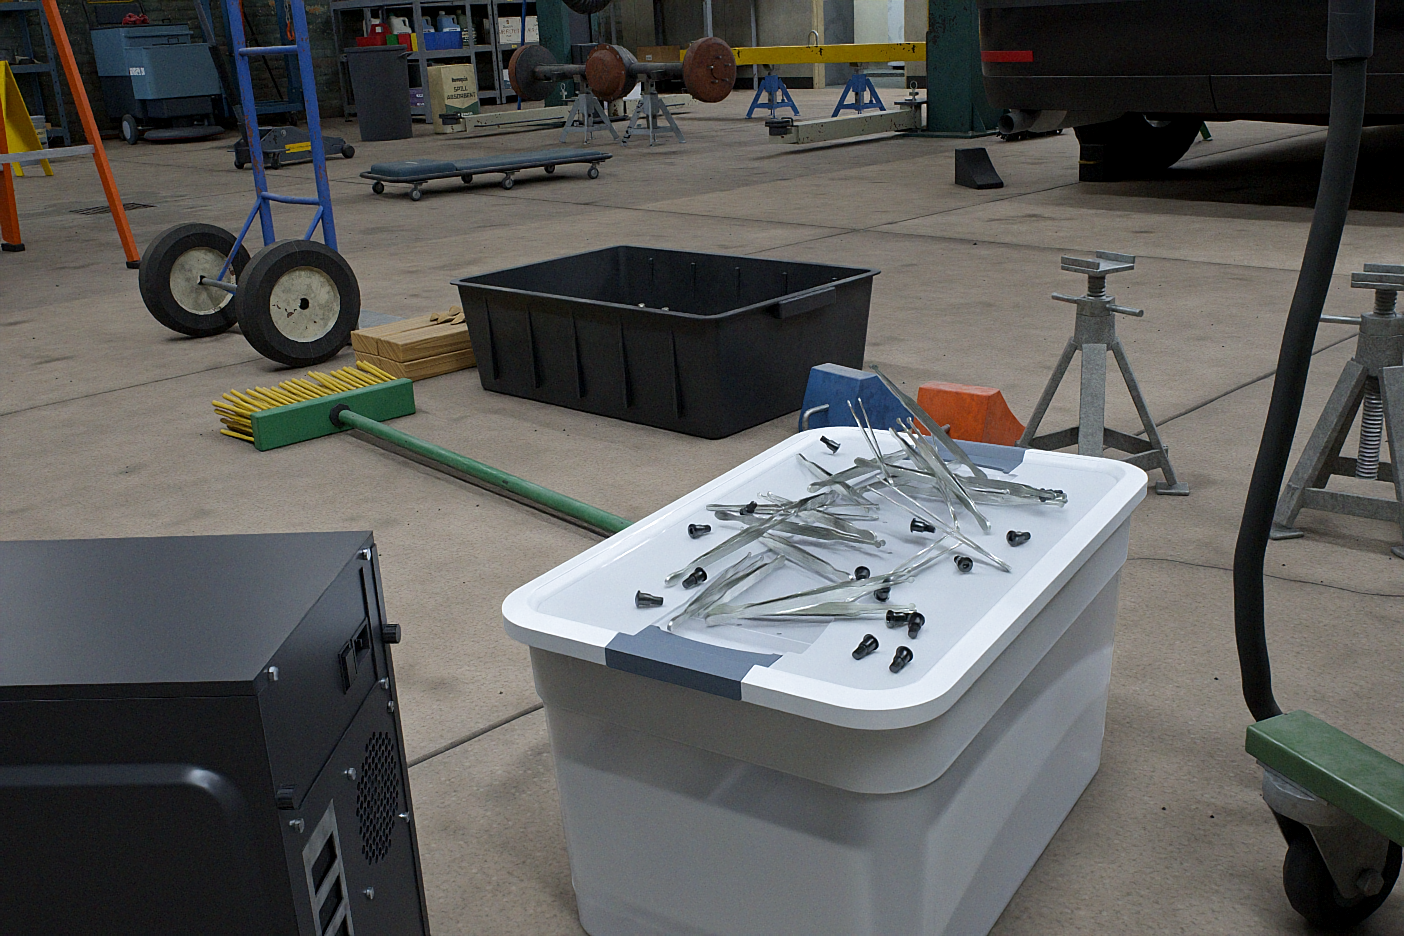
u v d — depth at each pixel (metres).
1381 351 1.532
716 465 1.964
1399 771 0.841
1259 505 0.988
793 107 8.582
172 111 9.082
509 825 1.104
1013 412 2.139
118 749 0.588
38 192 6.408
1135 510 1.705
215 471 2.064
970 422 1.892
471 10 11.873
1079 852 1.029
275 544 0.727
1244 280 3.013
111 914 0.606
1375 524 1.619
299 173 6.629
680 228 4.214
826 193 4.839
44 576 0.700
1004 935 0.942
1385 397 1.529
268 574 0.686
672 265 2.592
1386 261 3.133
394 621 1.501
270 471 2.050
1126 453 1.919
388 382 2.289
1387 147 5.275
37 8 9.096
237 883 0.597
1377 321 1.528
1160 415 2.083
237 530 1.809
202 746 0.585
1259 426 2.005
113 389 2.599
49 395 2.580
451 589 1.579
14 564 0.719
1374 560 1.519
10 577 0.701
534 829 1.097
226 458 2.126
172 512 1.893
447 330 2.588
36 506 1.949
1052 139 6.271
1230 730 1.187
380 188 5.574
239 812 0.591
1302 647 1.328
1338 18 0.891
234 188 6.104
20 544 0.748
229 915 0.603
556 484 1.921
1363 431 1.584
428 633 1.466
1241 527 1.004
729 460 1.983
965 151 4.822
